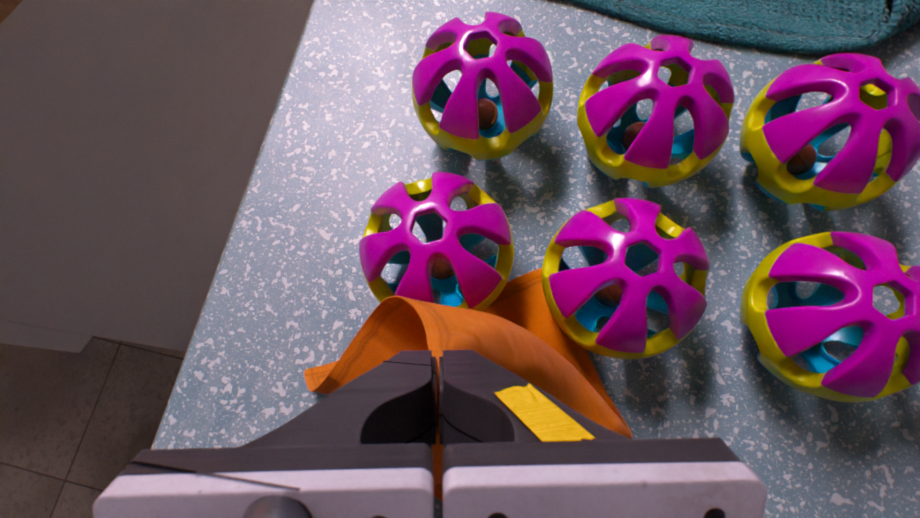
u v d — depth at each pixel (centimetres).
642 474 7.2
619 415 29.6
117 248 63.2
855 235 25.6
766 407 29.8
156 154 61.3
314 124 36.5
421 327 27.5
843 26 35.4
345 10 39.0
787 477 28.8
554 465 7.3
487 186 34.5
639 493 7.0
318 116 36.7
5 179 47.8
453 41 29.2
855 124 26.1
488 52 33.7
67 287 59.7
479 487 6.9
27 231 52.1
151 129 59.0
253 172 36.2
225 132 69.5
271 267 33.9
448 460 7.5
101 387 123.6
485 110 33.6
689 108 27.1
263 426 31.2
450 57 28.1
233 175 75.3
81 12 46.4
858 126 25.9
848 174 26.6
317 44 38.3
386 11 38.7
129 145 57.5
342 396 11.6
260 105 72.9
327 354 32.1
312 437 9.8
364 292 33.1
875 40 33.8
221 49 62.1
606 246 25.0
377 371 13.0
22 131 47.0
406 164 35.3
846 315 23.4
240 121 71.0
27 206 50.9
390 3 38.9
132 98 55.0
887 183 27.7
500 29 28.9
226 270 34.0
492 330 18.8
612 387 30.6
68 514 116.5
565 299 26.0
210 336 32.9
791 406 29.7
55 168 51.4
